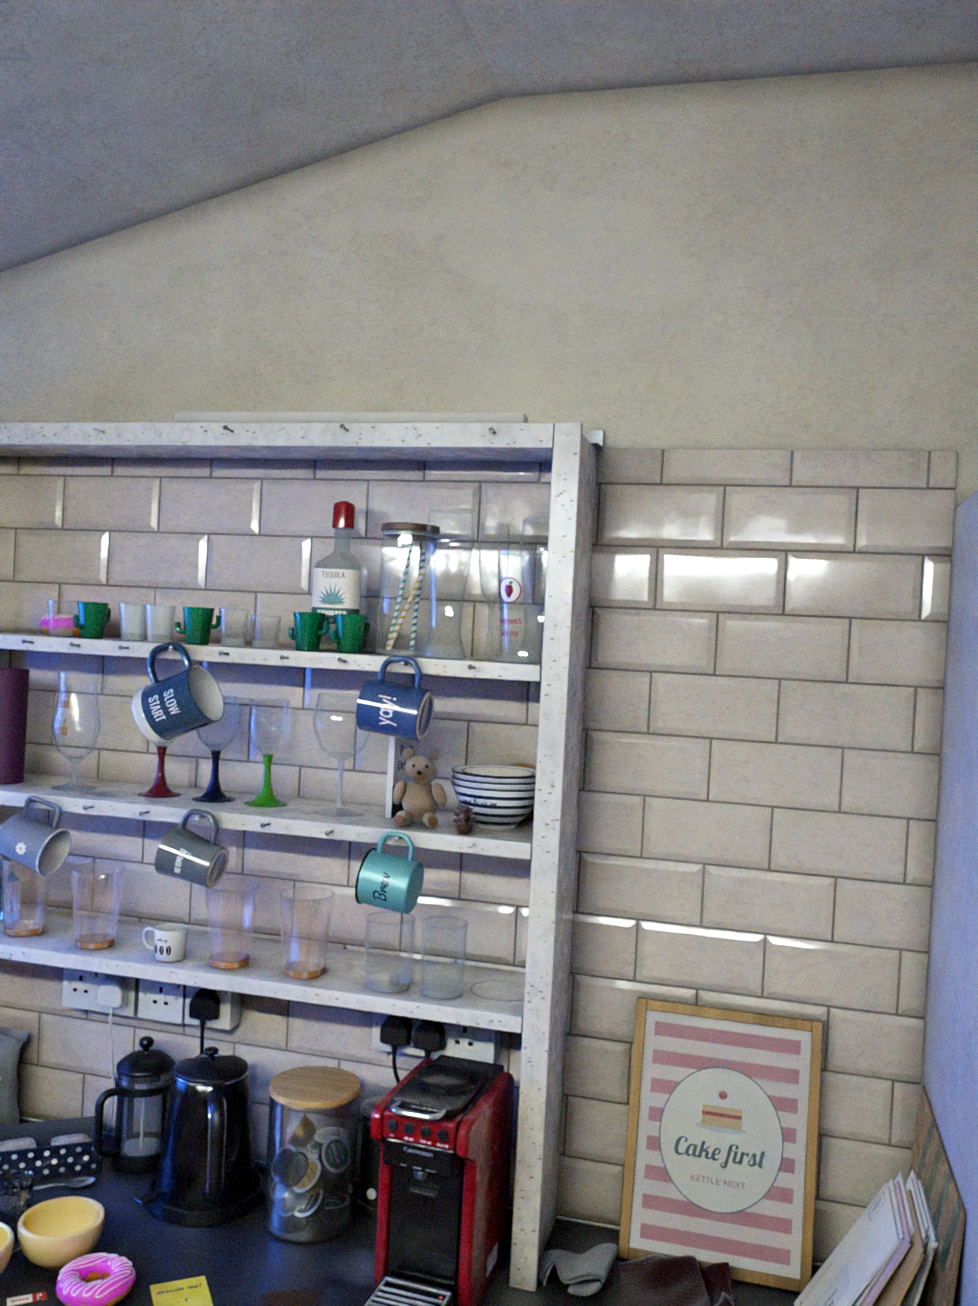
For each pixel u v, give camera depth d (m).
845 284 1.697
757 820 1.724
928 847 1.661
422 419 1.652
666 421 1.766
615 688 1.779
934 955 1.602
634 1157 1.712
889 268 1.681
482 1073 1.594
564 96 1.807
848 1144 1.691
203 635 1.779
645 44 1.649
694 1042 1.728
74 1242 1.570
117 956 1.786
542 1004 1.589
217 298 1.966
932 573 1.658
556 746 1.583
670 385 1.764
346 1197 1.762
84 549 2.026
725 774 1.736
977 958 1.278
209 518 1.962
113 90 1.606
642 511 1.768
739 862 1.732
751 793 1.726
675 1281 1.616
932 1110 1.542
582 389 1.800
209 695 1.756
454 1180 1.495
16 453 2.019
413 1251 1.513
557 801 1.583
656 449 1.763
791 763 1.710
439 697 1.854
